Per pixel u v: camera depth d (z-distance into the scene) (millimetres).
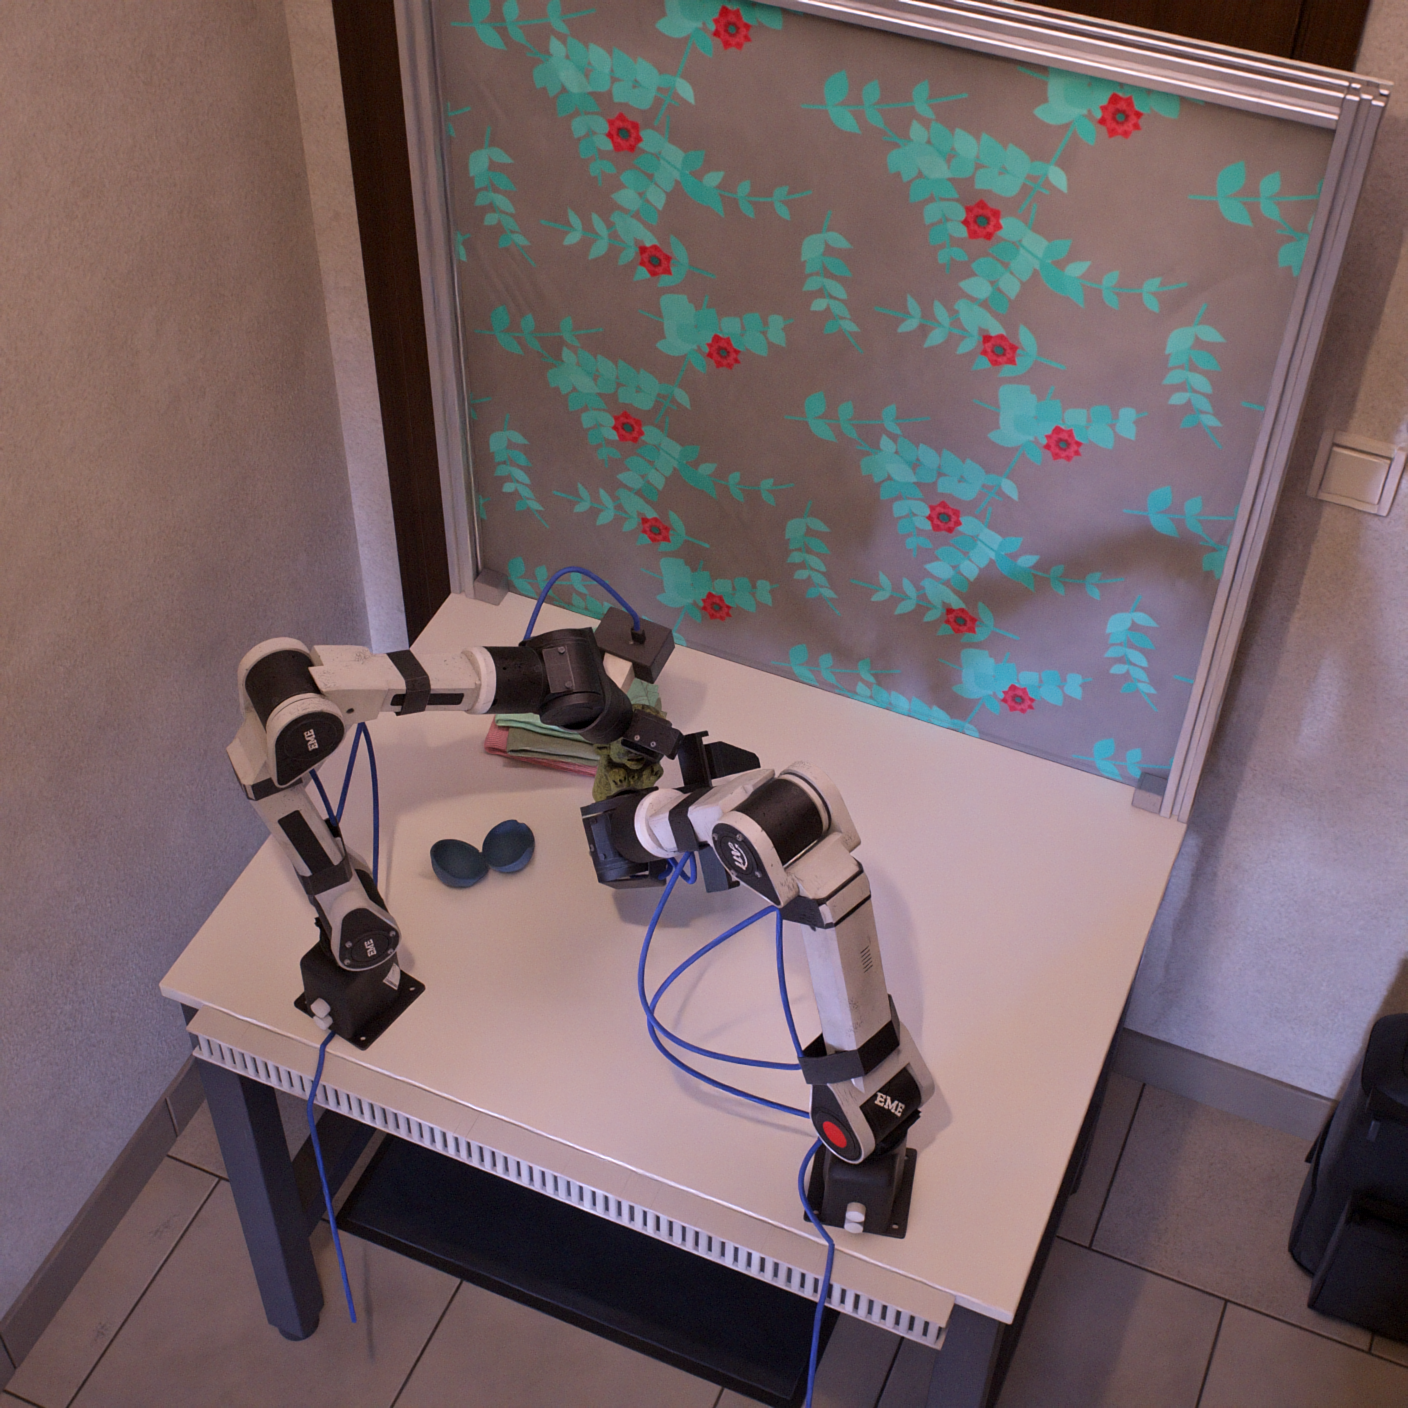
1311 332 1736
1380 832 2336
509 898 2102
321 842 1812
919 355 1951
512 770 2220
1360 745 2263
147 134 2024
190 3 2026
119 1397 2475
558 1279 2577
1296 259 1731
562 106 1926
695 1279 2579
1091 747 2200
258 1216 2321
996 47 1680
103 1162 2565
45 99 1867
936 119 1779
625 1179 1887
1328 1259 2441
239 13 2108
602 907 2095
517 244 2057
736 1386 2490
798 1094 1947
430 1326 2541
